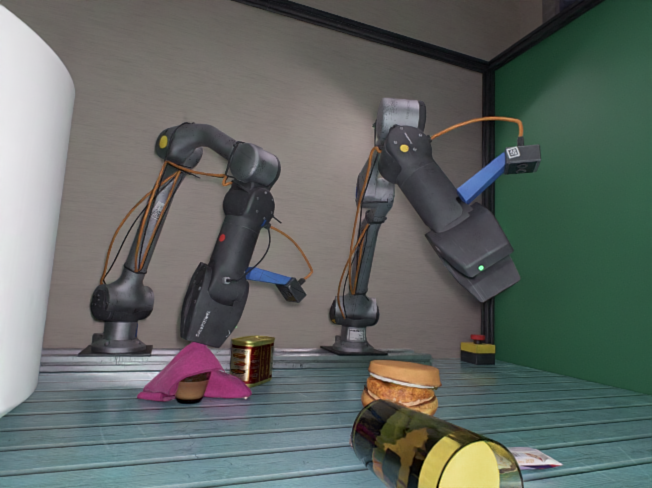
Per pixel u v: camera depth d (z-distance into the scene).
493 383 0.906
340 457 0.454
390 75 1.508
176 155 0.824
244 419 0.568
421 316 1.461
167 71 1.220
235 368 0.755
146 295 0.906
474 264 0.494
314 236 1.341
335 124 1.407
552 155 1.147
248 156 0.698
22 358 0.304
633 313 0.911
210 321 0.653
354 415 0.614
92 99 1.139
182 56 1.240
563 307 1.073
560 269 1.091
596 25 1.057
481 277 0.571
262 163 0.702
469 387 0.852
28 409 0.561
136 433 0.494
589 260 1.018
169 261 1.173
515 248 1.240
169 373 0.621
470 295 1.548
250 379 0.750
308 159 1.359
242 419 0.568
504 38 1.736
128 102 1.172
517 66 1.298
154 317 1.146
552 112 1.159
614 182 0.977
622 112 0.974
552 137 1.152
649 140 0.912
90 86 1.140
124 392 0.673
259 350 0.770
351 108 1.436
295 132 1.351
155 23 1.220
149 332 1.138
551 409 0.708
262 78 1.326
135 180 1.160
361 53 1.471
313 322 1.313
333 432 0.534
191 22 1.259
